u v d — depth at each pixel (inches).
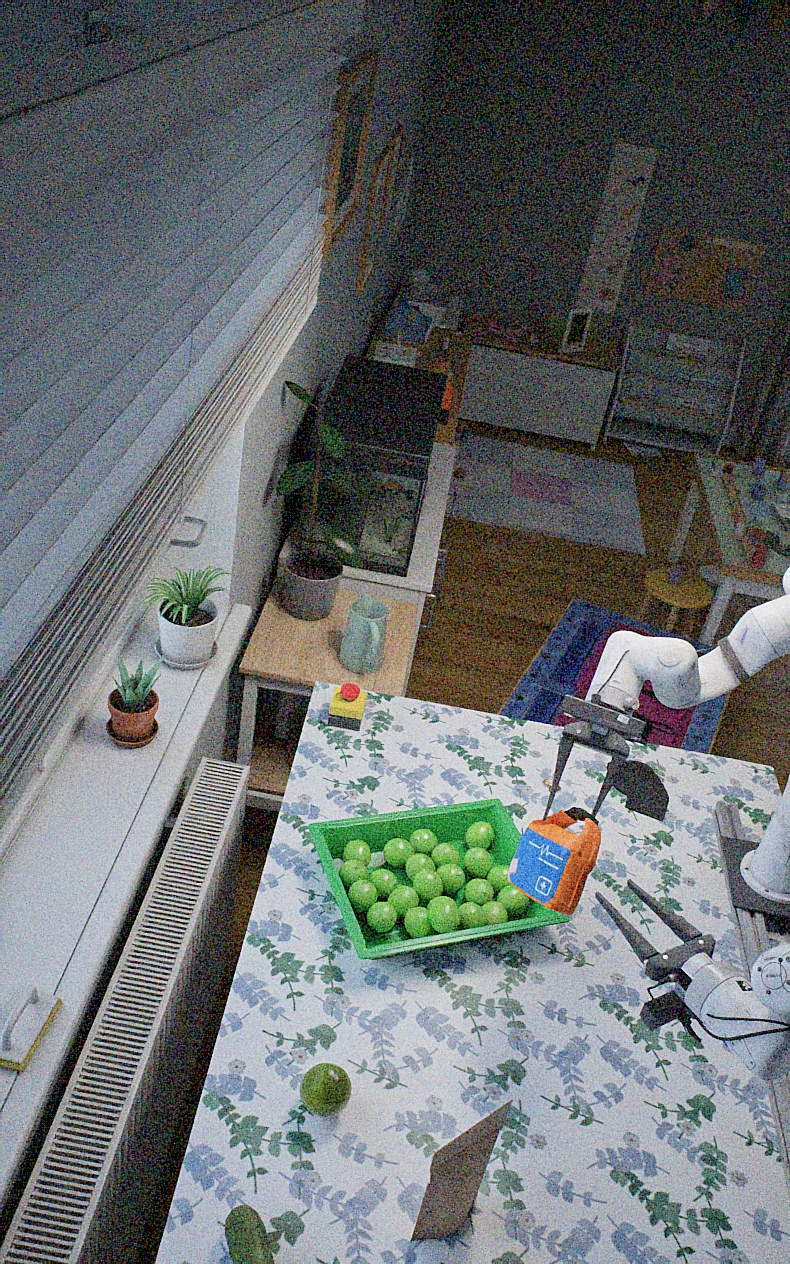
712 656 70.38
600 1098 65.25
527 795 86.48
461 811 80.35
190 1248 54.60
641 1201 60.38
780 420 239.68
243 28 45.22
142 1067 67.25
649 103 212.89
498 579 182.38
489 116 217.21
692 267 227.20
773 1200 61.68
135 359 43.13
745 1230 59.97
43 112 26.29
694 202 221.58
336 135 102.20
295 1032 65.63
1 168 24.26
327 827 76.71
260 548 108.95
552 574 186.64
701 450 238.04
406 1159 60.21
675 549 195.51
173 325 46.87
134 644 91.34
